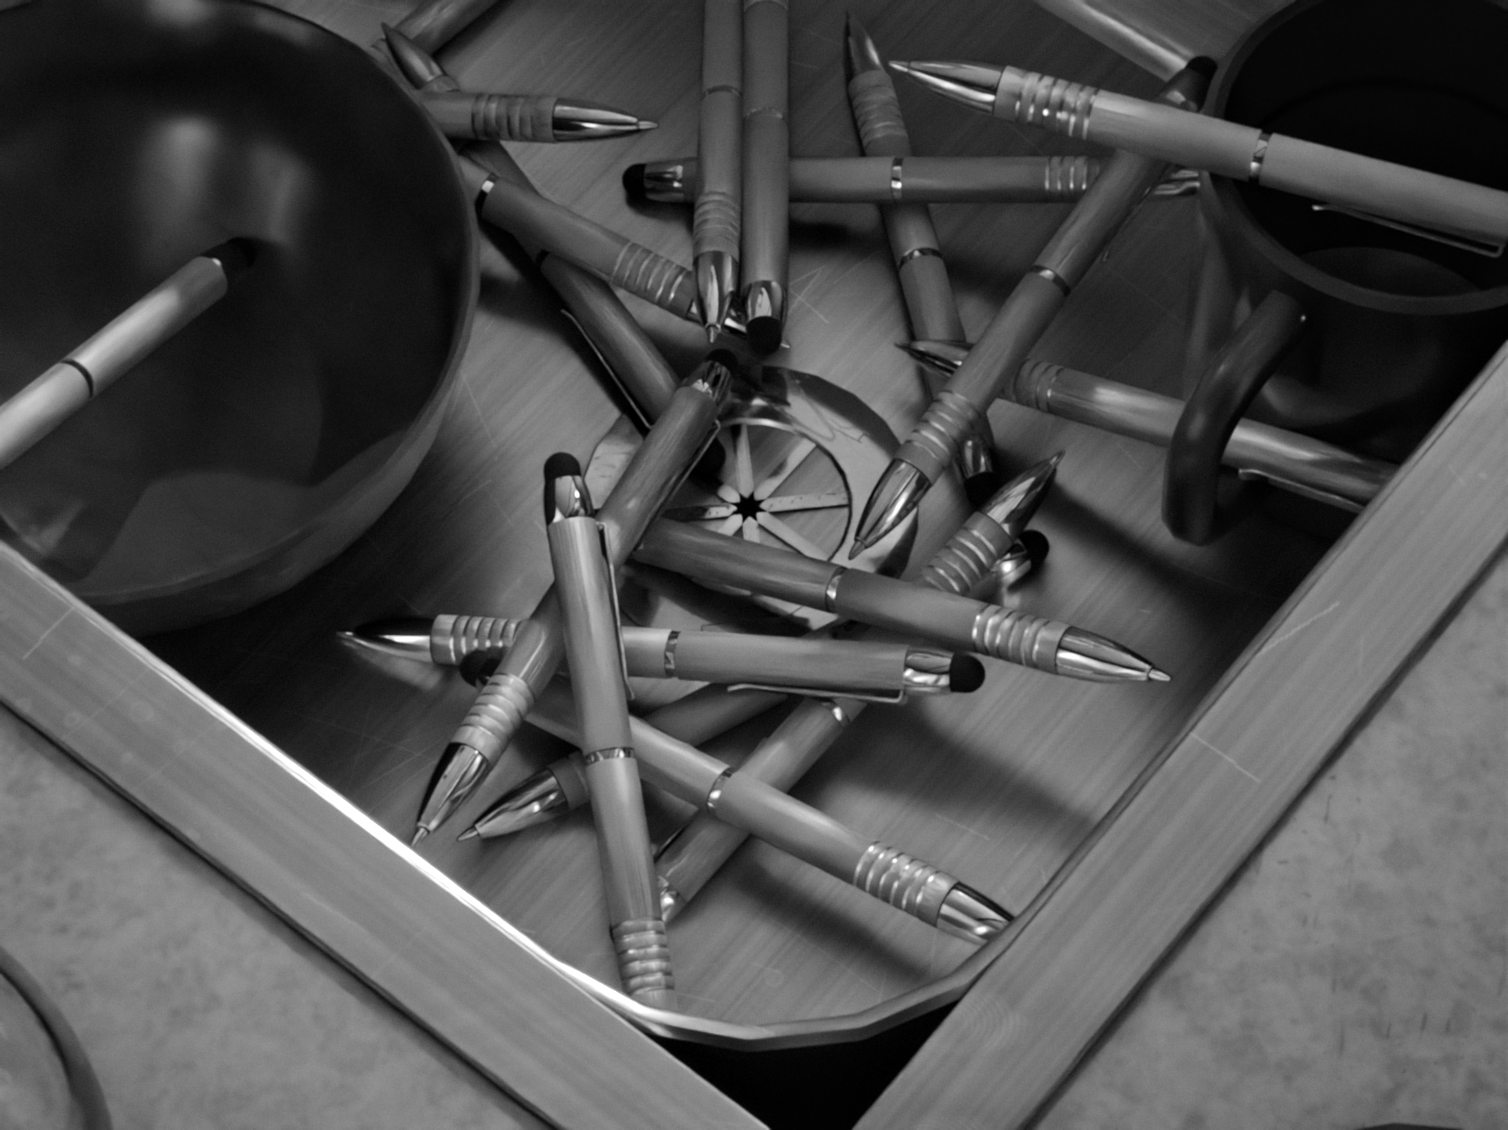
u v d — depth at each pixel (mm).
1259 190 773
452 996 512
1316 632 537
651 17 849
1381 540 544
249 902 522
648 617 767
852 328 804
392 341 780
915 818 743
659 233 818
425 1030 512
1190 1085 504
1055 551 774
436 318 768
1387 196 693
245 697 762
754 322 771
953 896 704
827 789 747
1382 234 800
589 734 724
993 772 748
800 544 776
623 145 831
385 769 753
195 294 782
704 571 758
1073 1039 506
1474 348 705
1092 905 516
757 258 780
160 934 520
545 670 734
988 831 741
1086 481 782
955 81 709
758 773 734
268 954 518
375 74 767
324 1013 513
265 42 781
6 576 548
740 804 721
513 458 789
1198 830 521
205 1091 508
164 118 799
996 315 765
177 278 783
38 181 799
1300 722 530
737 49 823
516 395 798
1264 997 510
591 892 737
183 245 807
